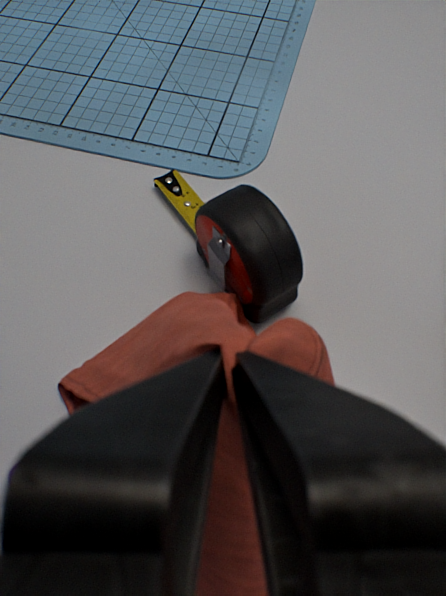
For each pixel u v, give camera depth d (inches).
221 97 12.53
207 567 5.69
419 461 2.25
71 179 11.31
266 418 3.18
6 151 11.74
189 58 13.29
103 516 2.11
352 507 2.12
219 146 11.69
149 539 2.11
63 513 2.12
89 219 10.75
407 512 2.12
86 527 2.11
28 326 9.50
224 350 4.72
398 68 13.27
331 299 9.80
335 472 2.21
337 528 2.11
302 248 10.39
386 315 9.62
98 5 14.51
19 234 10.56
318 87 12.87
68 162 11.57
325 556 2.12
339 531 2.11
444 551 2.14
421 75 13.13
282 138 11.95
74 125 12.03
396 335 9.42
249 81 12.83
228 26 14.00
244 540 5.57
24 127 12.00
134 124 12.05
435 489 2.16
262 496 3.70
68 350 9.26
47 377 9.00
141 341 7.24
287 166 11.51
